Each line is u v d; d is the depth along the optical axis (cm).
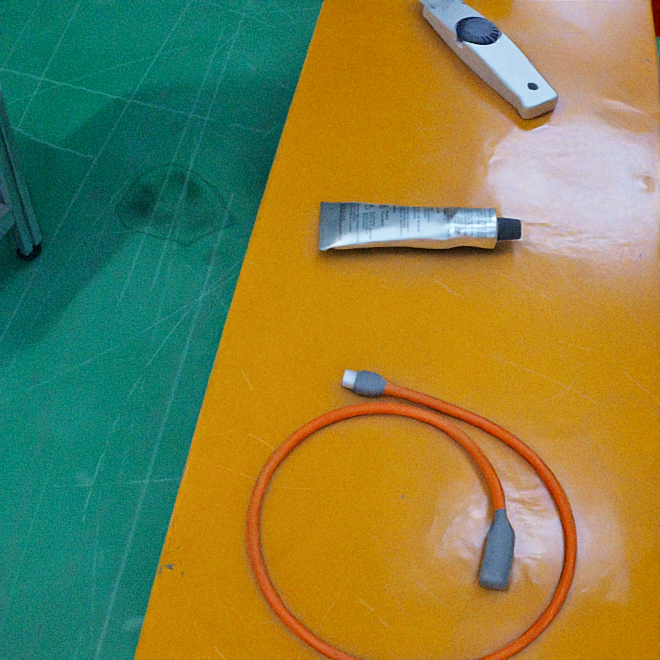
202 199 168.3
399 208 58.7
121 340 152.1
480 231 57.7
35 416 144.3
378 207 58.8
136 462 140.6
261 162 173.2
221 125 178.4
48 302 155.9
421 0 71.1
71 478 138.8
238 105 181.4
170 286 158.0
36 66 188.2
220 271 159.8
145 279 158.7
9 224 150.2
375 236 57.9
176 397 146.7
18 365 149.2
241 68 187.3
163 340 152.2
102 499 137.2
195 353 151.0
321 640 45.6
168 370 149.3
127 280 158.5
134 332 153.0
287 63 188.3
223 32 193.6
